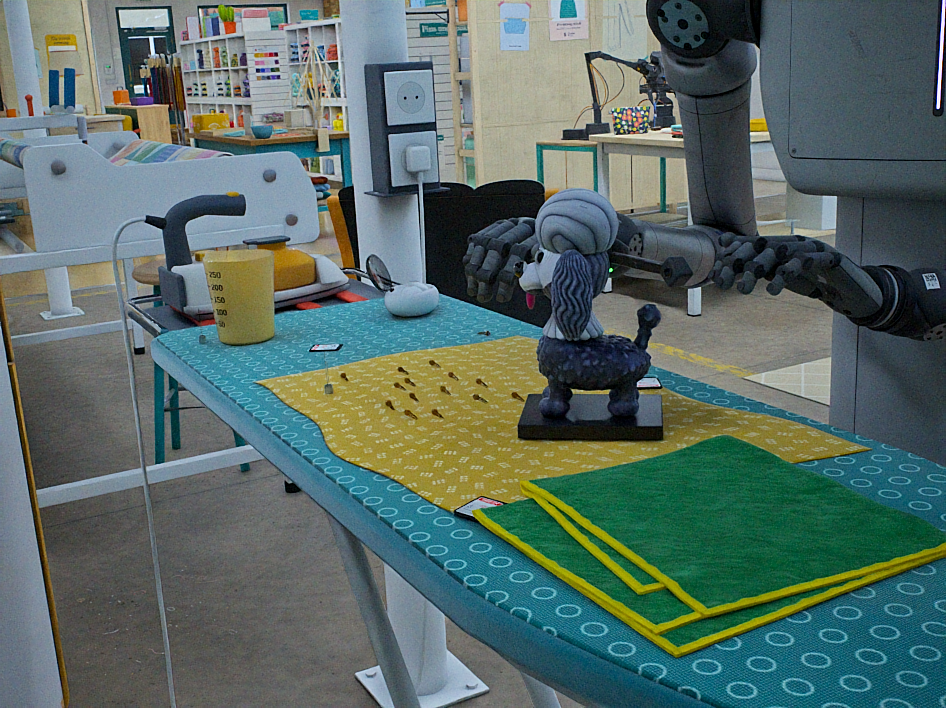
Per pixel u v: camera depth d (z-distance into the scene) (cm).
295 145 741.4
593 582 61.5
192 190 290.5
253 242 143.5
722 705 50.2
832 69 111.0
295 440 88.9
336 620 245.3
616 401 85.8
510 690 214.6
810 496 70.6
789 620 57.1
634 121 541.0
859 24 108.2
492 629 60.3
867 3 107.2
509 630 59.2
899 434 120.5
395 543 70.1
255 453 312.9
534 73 699.4
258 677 223.9
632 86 737.8
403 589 207.3
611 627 57.4
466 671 220.6
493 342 116.2
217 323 120.9
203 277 137.2
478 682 216.5
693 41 123.7
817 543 63.8
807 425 85.9
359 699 214.2
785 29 114.1
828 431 84.6
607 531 67.1
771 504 69.8
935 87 105.2
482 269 101.5
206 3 2298.1
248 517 304.7
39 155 270.6
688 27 122.8
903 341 117.8
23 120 307.9
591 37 714.2
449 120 950.5
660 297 550.3
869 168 110.9
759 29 118.3
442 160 954.7
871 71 108.4
